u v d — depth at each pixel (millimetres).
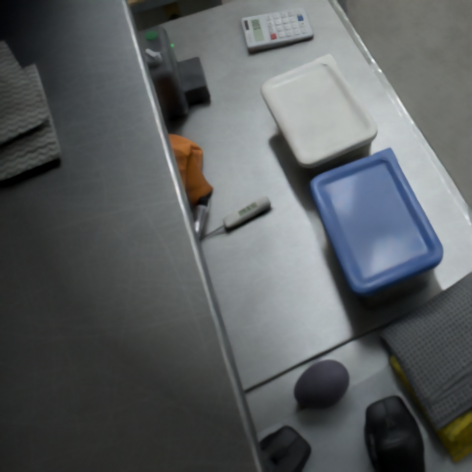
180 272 362
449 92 2474
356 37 1463
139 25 2287
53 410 316
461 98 2452
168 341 336
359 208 1051
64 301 353
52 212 392
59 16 516
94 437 307
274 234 1131
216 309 349
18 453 304
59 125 439
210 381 322
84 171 412
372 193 1070
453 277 1065
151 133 431
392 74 2550
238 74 1398
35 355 334
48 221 388
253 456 299
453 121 2377
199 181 1166
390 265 982
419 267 973
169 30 1503
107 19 511
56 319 347
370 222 1033
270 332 1014
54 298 355
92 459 301
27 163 409
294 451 884
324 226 1034
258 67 1410
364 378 963
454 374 921
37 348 337
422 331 960
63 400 319
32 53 488
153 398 318
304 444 893
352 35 1468
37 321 347
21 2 530
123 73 470
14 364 332
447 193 1174
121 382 324
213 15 1533
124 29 503
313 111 1195
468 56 2602
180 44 1469
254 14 1530
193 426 309
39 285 360
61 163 417
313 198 1065
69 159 419
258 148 1260
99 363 330
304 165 1118
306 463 890
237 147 1263
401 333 967
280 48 1448
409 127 1281
